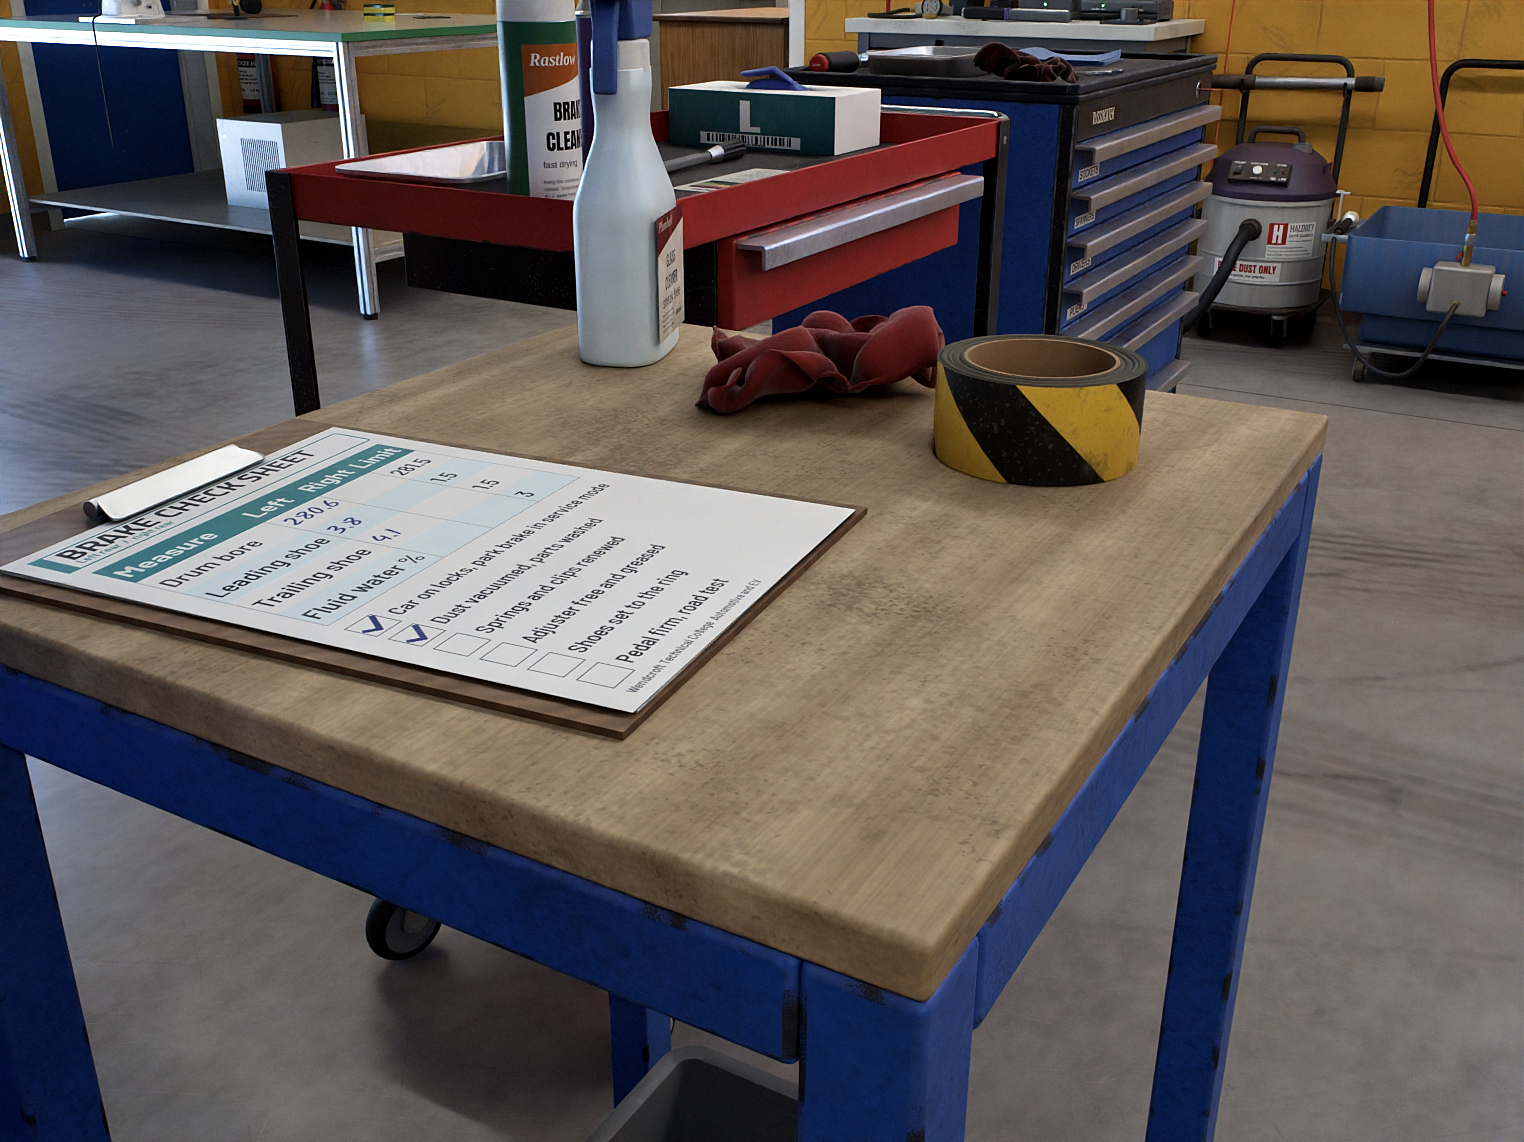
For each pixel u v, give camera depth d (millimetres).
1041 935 1744
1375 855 1900
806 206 1396
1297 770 2098
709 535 632
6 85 5814
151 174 6645
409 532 635
